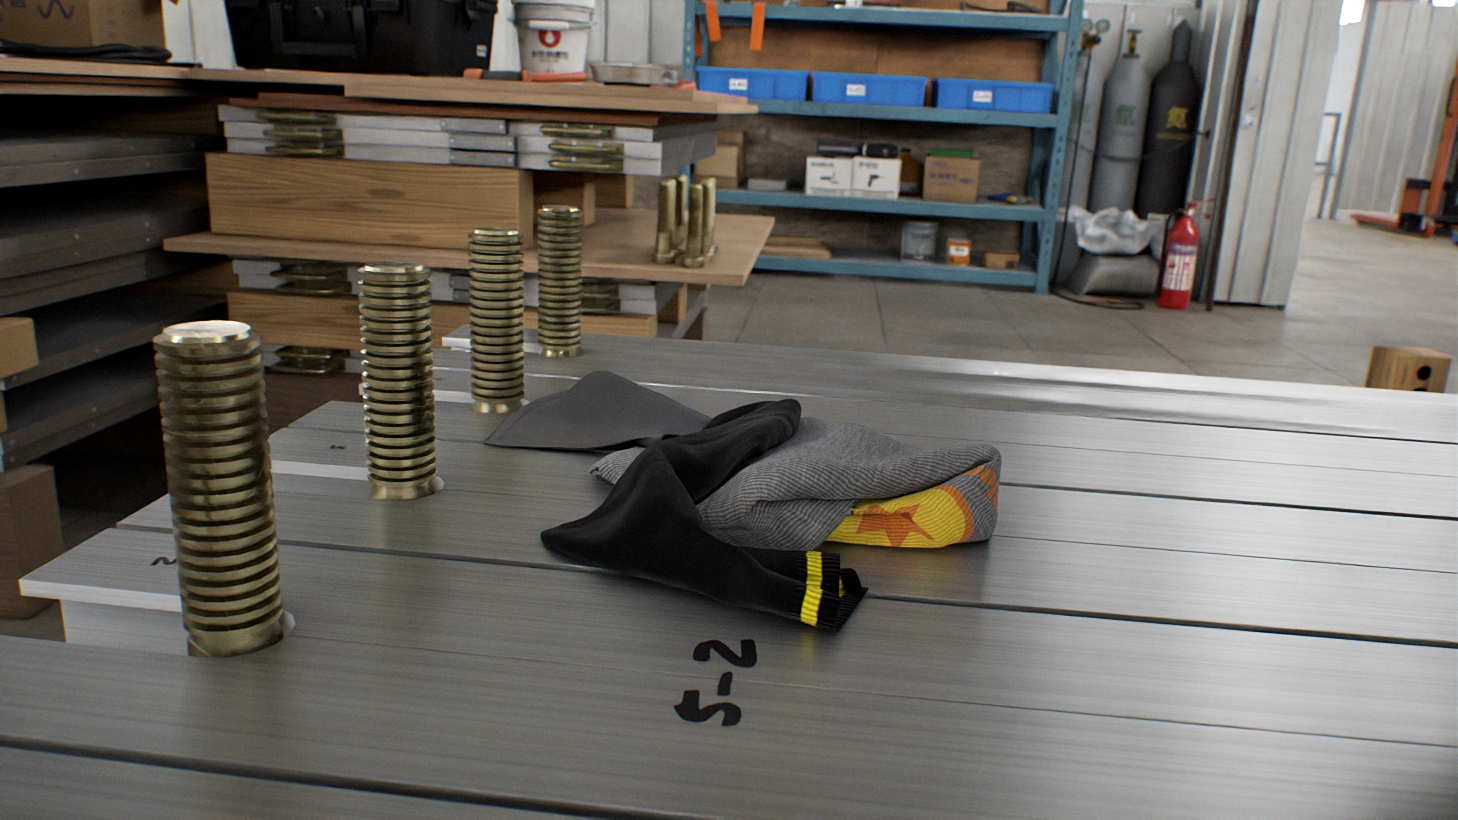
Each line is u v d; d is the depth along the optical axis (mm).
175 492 378
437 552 488
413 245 1815
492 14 2496
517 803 322
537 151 1782
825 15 4585
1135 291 4783
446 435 654
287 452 610
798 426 632
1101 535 547
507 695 374
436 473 571
